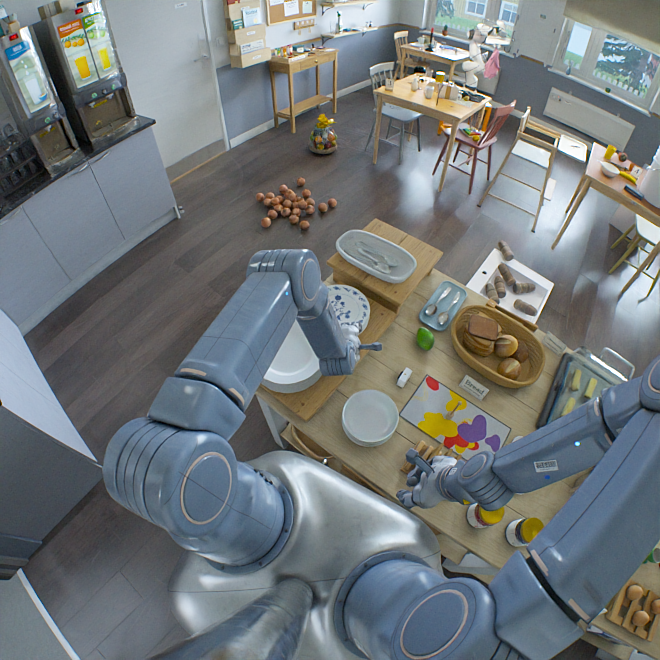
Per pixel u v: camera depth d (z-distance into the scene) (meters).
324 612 0.368
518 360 1.082
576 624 0.192
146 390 1.905
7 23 1.138
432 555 0.430
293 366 0.977
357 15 3.638
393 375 1.097
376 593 0.332
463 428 0.988
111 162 2.026
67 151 1.842
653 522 0.202
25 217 1.718
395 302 1.135
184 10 2.172
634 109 3.062
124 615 1.206
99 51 1.568
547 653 0.193
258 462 0.516
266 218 2.647
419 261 1.233
